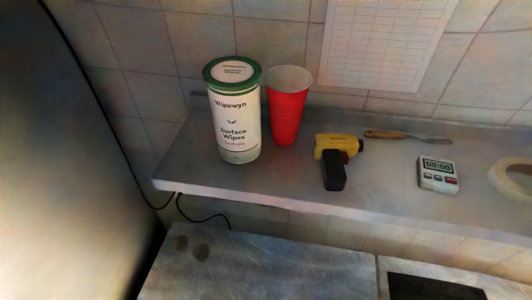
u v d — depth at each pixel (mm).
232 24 592
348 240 1133
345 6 531
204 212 1171
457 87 607
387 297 950
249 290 960
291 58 623
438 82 606
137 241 1021
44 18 593
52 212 654
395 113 678
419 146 663
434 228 544
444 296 953
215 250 1054
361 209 544
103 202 814
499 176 573
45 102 603
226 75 500
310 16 555
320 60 614
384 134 668
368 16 536
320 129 701
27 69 568
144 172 1035
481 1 500
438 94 626
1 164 549
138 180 974
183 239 1067
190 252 1048
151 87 748
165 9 594
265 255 1043
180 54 663
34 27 577
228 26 597
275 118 599
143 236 1057
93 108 729
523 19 515
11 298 622
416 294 955
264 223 1153
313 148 632
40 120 598
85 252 772
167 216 1249
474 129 657
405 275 997
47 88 604
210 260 1028
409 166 621
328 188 563
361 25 550
